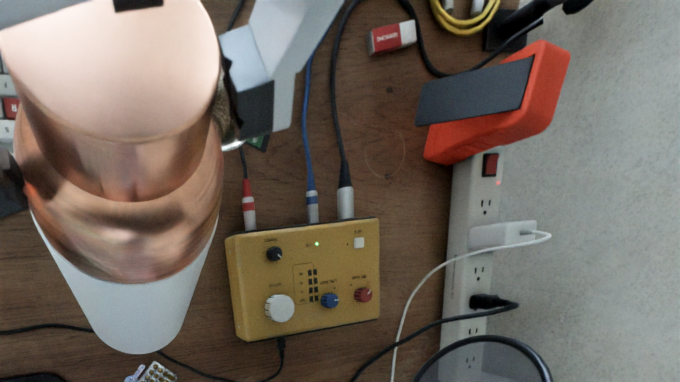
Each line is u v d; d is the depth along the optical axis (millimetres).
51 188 106
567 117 737
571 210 756
